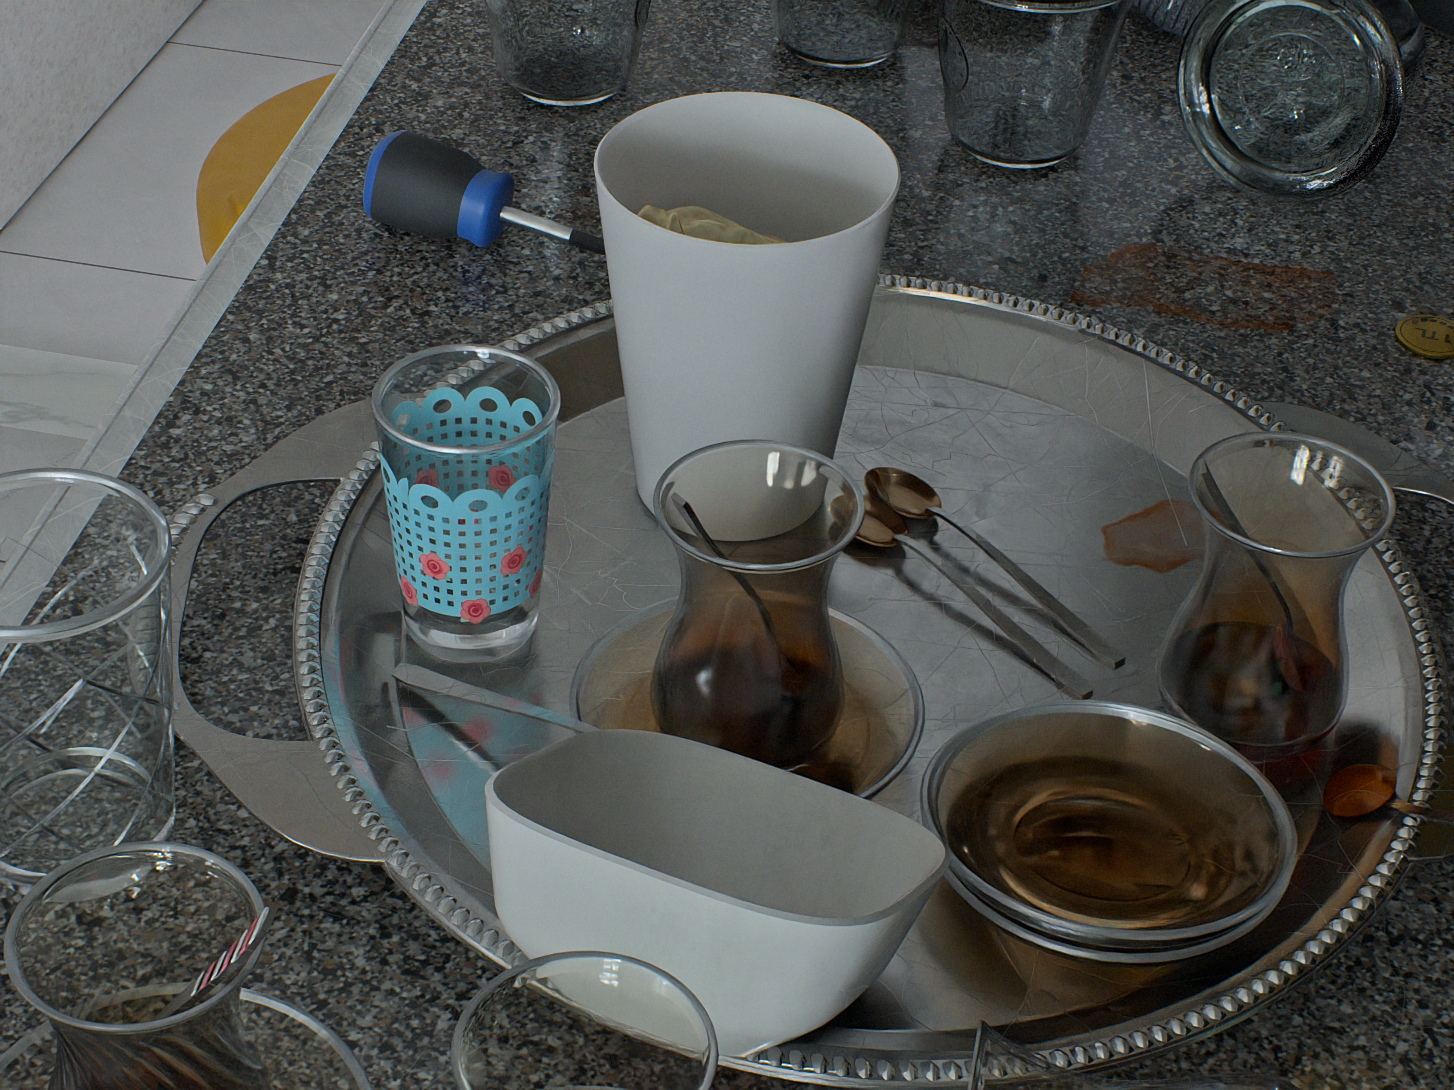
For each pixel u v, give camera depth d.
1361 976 0.706
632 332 0.796
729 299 0.765
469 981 0.692
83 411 2.414
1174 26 1.097
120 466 0.860
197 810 0.738
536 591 0.782
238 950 0.568
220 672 0.783
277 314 0.931
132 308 2.548
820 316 0.777
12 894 0.710
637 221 0.761
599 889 0.619
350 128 1.035
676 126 0.820
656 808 0.713
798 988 0.616
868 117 1.058
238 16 3.020
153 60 2.931
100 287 2.574
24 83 2.626
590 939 0.626
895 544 0.831
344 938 0.702
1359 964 0.710
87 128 2.787
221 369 0.904
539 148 1.028
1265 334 0.946
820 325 0.780
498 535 0.751
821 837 0.703
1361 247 0.995
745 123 0.825
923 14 1.129
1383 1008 0.698
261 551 0.828
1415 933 0.719
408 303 0.940
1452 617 0.826
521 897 0.633
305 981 0.690
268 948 0.699
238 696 0.775
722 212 0.840
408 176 0.952
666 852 0.713
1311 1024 0.692
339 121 1.038
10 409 2.412
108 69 2.812
